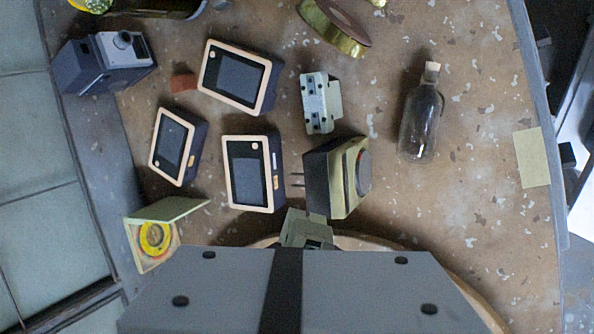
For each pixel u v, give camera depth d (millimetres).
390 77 435
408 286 153
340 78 464
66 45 490
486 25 372
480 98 392
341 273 167
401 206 462
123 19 617
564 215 415
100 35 509
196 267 170
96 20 651
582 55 827
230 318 130
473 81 392
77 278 563
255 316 131
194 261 177
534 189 383
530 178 383
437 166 431
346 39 373
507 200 400
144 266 598
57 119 583
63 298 538
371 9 427
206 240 633
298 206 532
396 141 448
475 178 412
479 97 392
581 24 914
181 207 584
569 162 434
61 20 598
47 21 577
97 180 613
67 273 551
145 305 135
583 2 897
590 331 1052
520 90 370
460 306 136
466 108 402
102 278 599
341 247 459
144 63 560
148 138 646
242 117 544
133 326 124
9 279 478
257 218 571
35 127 550
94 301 566
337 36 371
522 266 405
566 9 925
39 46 572
